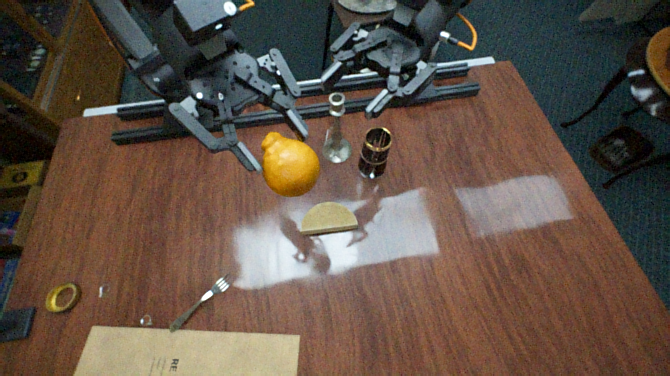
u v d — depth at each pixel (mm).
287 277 610
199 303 573
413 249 636
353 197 692
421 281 606
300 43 2219
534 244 640
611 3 2097
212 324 571
